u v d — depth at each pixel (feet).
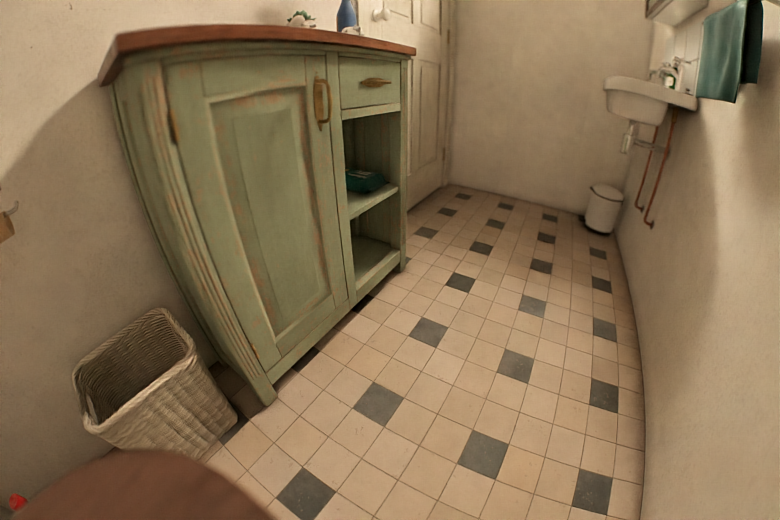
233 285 1.641
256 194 1.627
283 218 1.877
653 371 1.995
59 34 0.679
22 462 0.678
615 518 1.156
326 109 1.891
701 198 1.802
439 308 3.268
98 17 0.841
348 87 2.000
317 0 2.237
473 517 1.416
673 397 1.502
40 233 0.969
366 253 3.590
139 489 0.456
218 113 1.250
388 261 3.443
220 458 1.707
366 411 2.196
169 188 1.126
